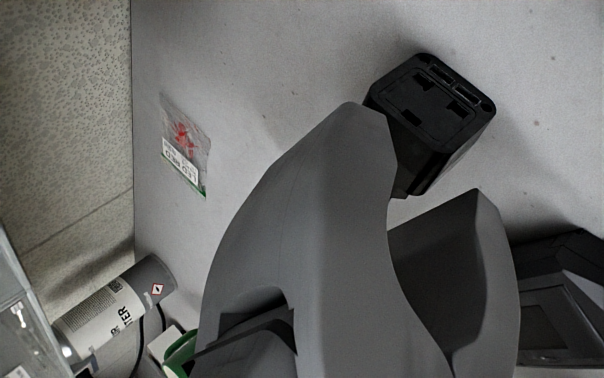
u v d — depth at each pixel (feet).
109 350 3.947
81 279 2.595
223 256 0.658
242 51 1.179
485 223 0.639
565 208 0.810
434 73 0.813
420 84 0.807
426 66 0.810
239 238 0.635
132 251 2.814
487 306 0.551
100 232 2.364
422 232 0.720
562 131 0.747
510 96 0.775
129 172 2.151
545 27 0.687
